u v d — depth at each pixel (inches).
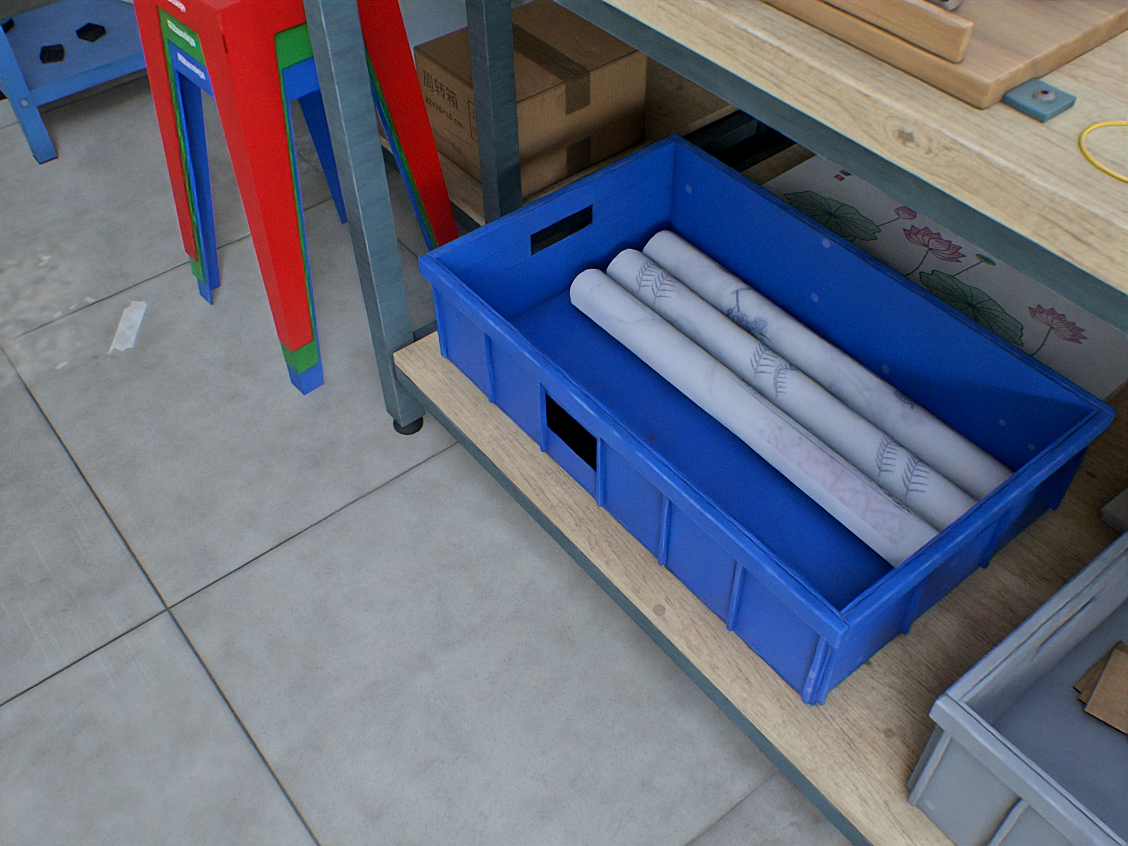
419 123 56.10
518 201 58.61
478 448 50.01
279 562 52.71
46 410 60.00
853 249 48.16
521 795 44.54
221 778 45.29
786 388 48.04
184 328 64.35
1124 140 19.00
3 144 78.21
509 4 50.47
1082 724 38.99
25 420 59.52
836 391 48.59
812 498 45.20
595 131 62.15
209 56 48.57
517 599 50.98
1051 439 43.87
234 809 44.37
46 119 80.37
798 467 45.33
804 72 21.35
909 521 42.72
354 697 47.71
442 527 53.95
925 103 19.94
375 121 44.67
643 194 55.12
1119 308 19.46
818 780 38.25
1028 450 45.16
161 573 52.41
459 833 43.52
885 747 38.94
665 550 43.20
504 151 55.78
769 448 46.27
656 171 54.70
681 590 43.66
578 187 51.75
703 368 48.78
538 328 53.86
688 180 54.89
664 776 44.96
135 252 69.38
